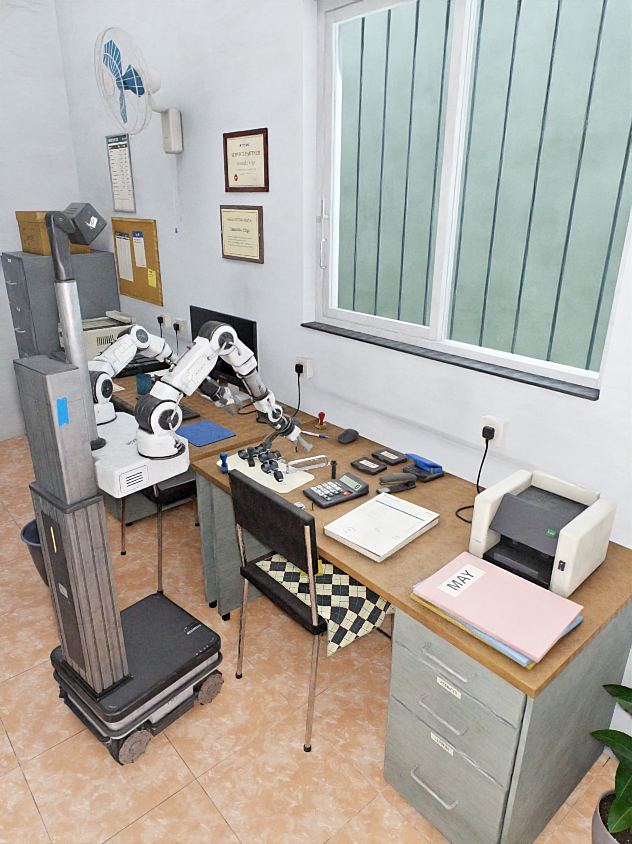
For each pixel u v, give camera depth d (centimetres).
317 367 251.7
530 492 161.5
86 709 180.3
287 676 215.3
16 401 419.8
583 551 139.7
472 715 136.3
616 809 139.7
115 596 169.9
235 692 208.1
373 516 173.6
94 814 166.7
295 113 225.1
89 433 159.6
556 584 141.3
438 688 143.3
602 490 166.1
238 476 179.5
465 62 178.1
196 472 226.4
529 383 173.6
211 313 273.4
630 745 143.0
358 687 210.7
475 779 140.8
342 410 245.7
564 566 138.0
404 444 222.4
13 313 391.9
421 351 206.2
